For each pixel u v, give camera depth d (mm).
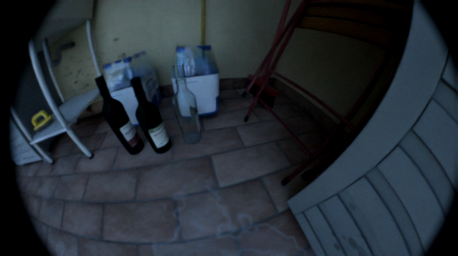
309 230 184
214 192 318
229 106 651
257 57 719
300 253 194
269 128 539
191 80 405
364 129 95
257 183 348
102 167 306
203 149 429
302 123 588
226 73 739
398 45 83
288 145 470
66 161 261
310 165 401
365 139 95
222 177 356
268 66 604
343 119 193
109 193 249
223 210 283
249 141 474
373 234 69
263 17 539
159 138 352
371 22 122
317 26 254
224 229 245
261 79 654
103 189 251
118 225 191
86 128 438
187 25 473
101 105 535
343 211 119
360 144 102
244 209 288
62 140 332
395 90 56
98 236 141
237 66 727
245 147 452
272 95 593
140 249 165
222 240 224
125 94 347
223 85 780
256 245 218
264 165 396
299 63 610
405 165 51
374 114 82
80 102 315
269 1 469
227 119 566
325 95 511
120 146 392
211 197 306
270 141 482
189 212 268
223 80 756
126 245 159
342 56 366
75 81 354
